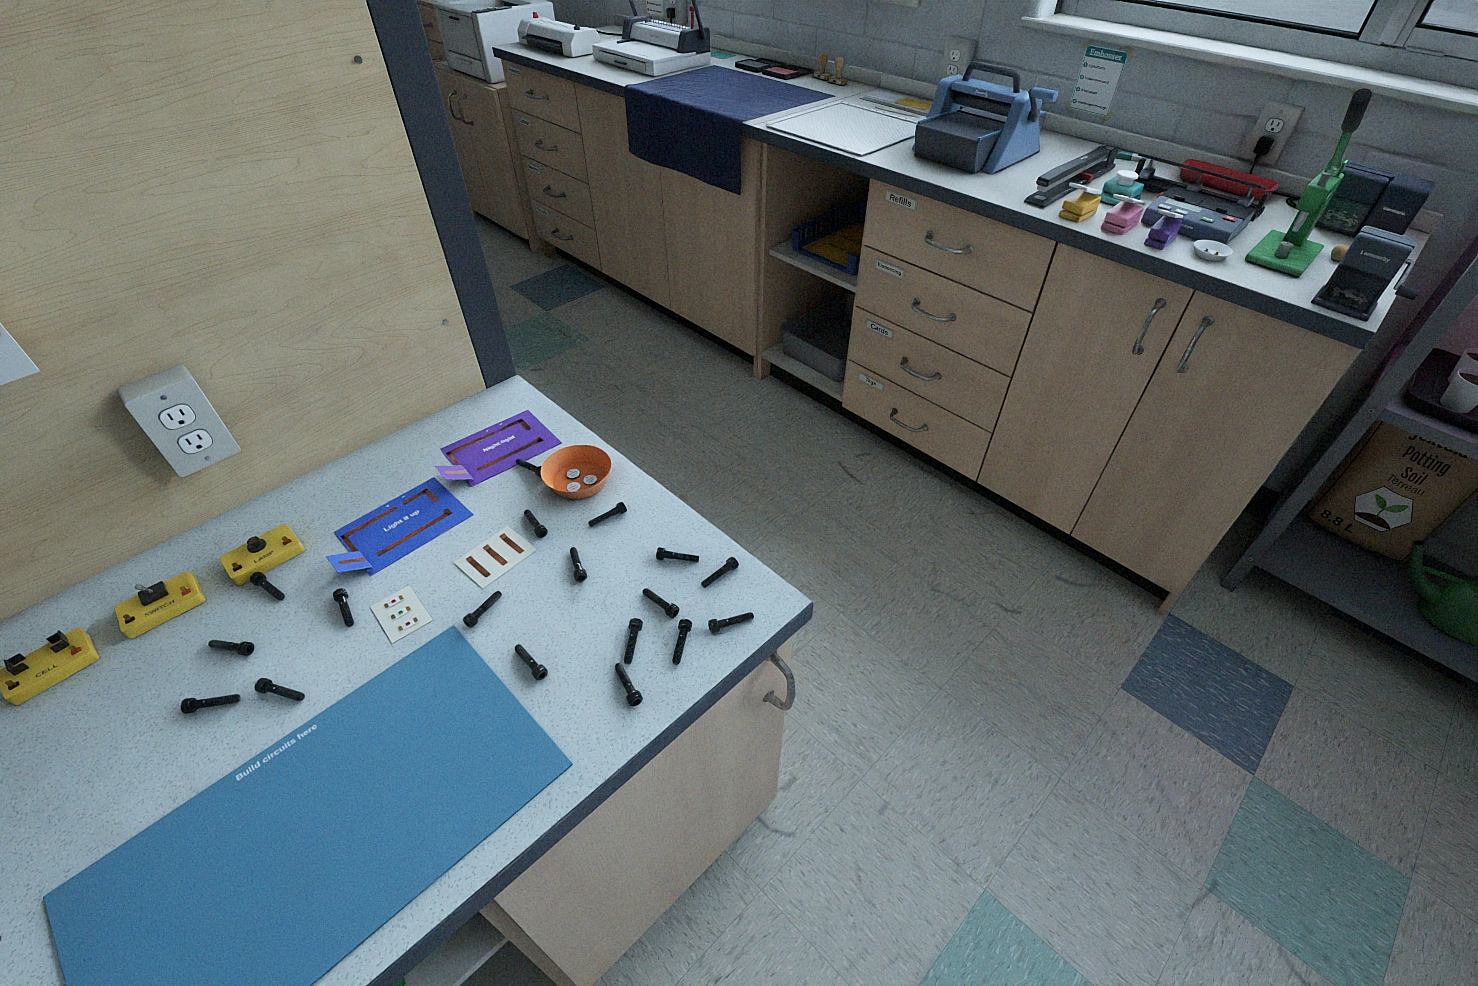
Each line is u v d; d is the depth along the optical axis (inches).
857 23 83.01
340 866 23.93
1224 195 58.15
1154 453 59.44
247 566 33.01
